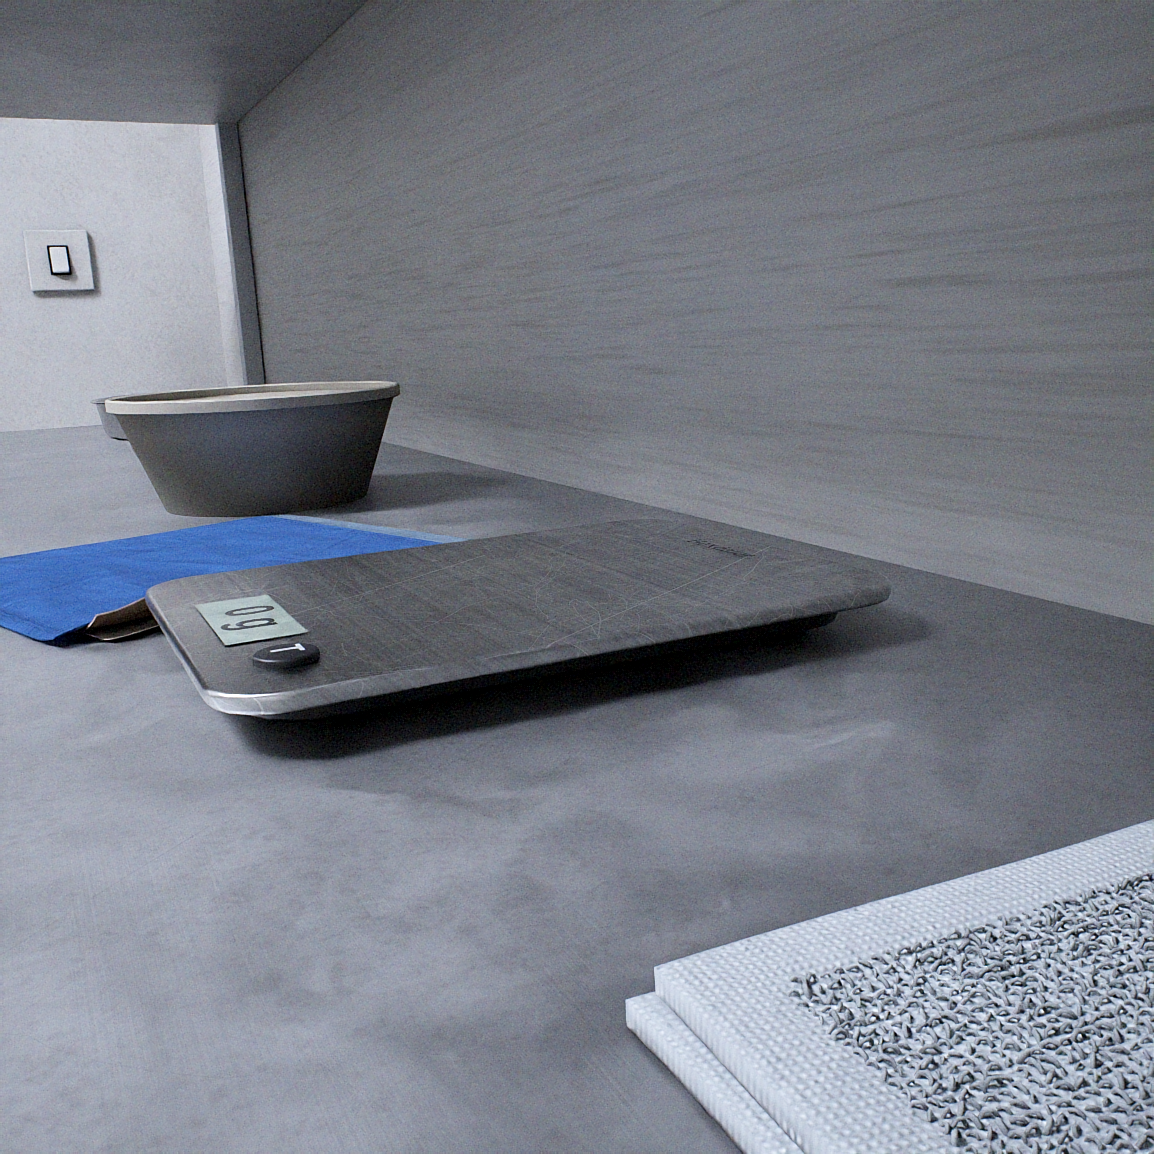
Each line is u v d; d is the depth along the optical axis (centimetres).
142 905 22.4
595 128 67.3
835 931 18.1
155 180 178.0
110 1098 16.8
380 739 30.8
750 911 21.0
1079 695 31.6
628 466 69.2
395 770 28.6
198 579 43.4
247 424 67.1
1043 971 17.0
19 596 48.5
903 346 46.9
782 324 53.9
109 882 23.5
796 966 17.3
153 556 56.0
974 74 41.9
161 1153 15.6
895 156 45.9
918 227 45.3
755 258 55.1
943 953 17.7
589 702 32.9
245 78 127.3
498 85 78.5
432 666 30.9
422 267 97.0
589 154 68.4
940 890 19.2
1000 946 17.8
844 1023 15.9
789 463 54.8
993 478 43.5
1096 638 36.7
